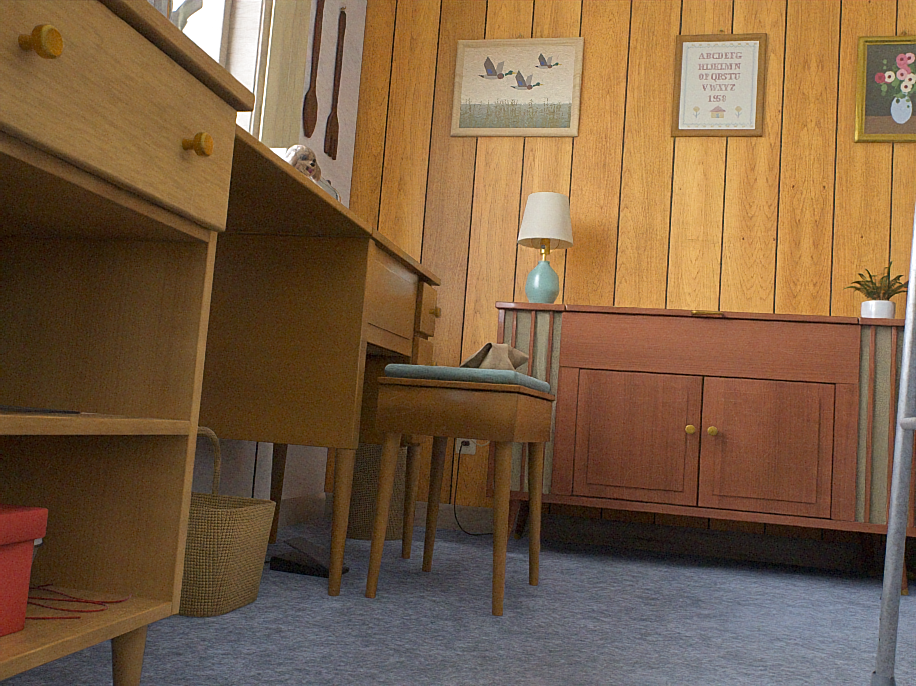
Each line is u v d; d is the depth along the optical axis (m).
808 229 2.841
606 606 1.861
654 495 2.423
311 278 1.828
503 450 1.723
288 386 1.814
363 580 1.948
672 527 2.828
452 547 2.559
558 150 3.047
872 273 2.785
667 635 1.632
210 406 1.846
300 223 1.730
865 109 2.836
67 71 0.794
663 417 2.437
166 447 1.081
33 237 1.154
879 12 2.866
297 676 1.212
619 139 3.005
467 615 1.674
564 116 3.048
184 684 1.142
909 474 1.266
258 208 1.626
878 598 2.223
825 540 2.731
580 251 2.993
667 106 2.982
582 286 2.978
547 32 3.101
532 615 1.717
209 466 2.270
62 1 0.782
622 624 1.697
